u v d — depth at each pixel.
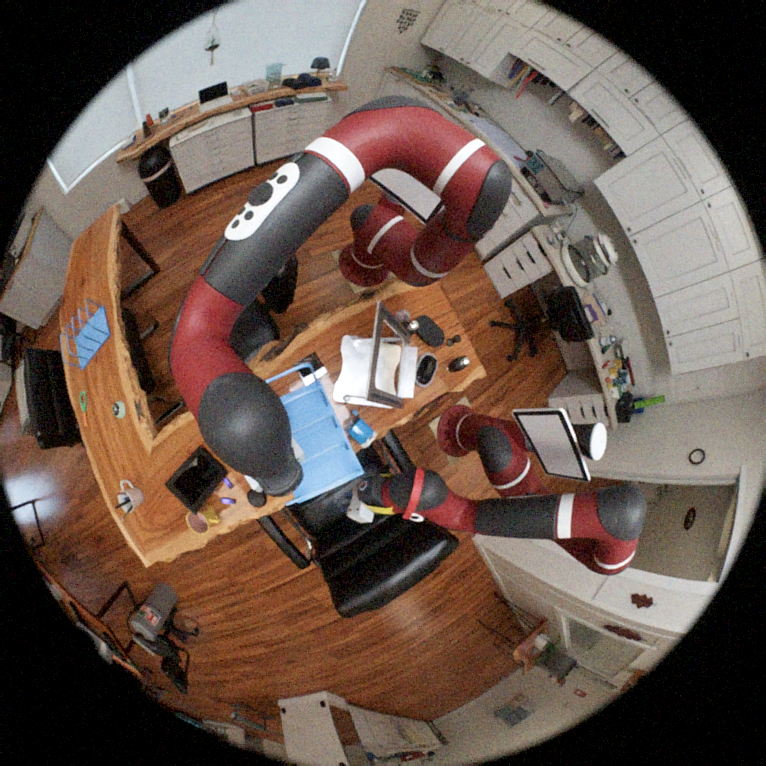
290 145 1.548
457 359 0.915
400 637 1.453
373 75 1.309
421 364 0.963
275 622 1.200
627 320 1.502
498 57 0.657
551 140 1.178
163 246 1.325
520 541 1.443
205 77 0.560
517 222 1.543
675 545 1.092
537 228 1.467
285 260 0.265
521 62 0.593
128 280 1.199
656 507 1.975
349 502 1.067
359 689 1.175
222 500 0.687
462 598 1.679
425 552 0.696
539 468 2.086
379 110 0.192
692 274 0.594
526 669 0.989
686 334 0.794
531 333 2.247
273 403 0.222
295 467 0.297
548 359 2.288
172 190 1.228
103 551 0.742
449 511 0.487
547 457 0.557
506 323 1.998
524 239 1.620
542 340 2.292
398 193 0.547
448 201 0.268
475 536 1.774
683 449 0.833
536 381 2.185
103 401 0.562
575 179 1.210
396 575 0.651
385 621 1.454
